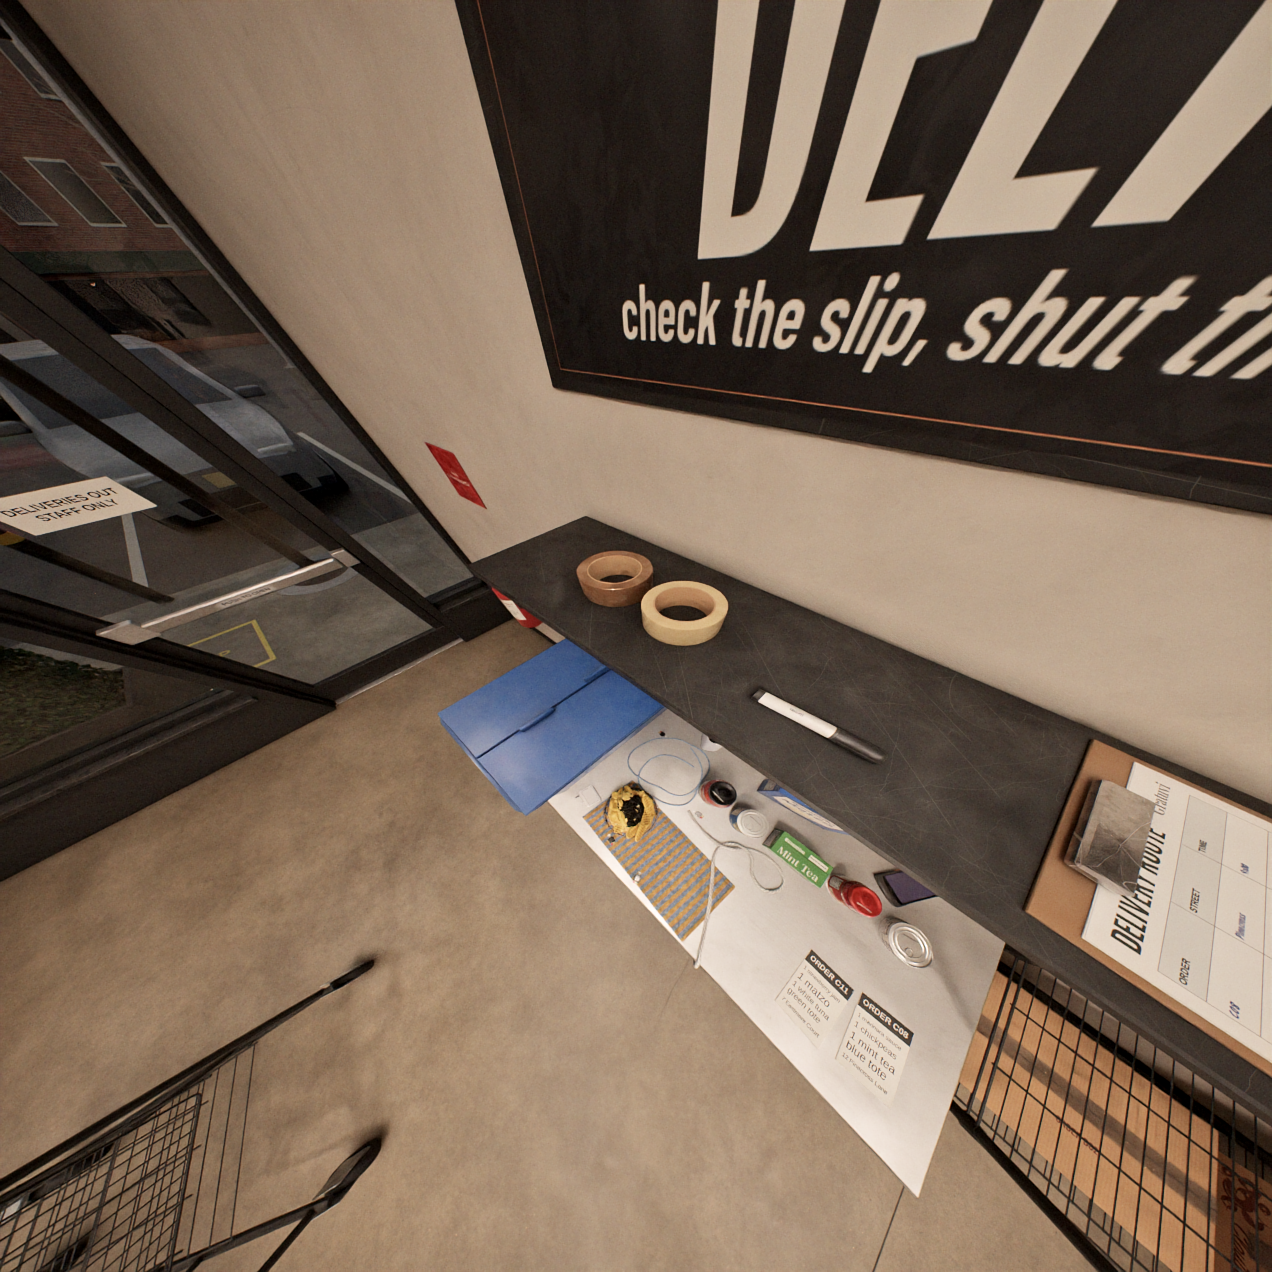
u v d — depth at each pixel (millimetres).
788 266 216
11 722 1379
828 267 205
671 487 444
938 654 373
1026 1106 741
